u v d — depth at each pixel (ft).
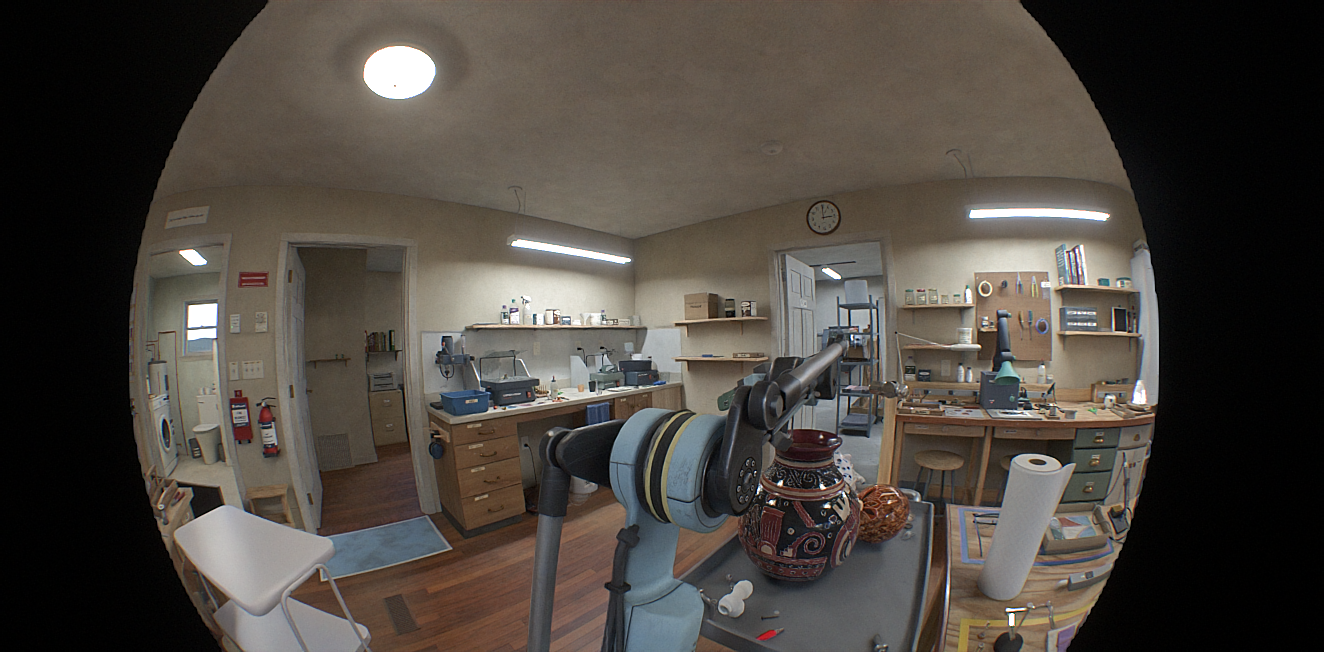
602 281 12.132
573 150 6.379
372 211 6.687
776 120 5.244
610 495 9.548
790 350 9.982
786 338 9.969
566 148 6.275
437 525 7.249
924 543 2.036
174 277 6.003
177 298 6.336
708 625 1.586
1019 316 5.273
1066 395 4.448
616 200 9.227
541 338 10.384
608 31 3.293
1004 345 4.721
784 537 1.802
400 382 15.610
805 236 8.961
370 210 6.647
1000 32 1.557
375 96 3.570
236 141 2.727
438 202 7.918
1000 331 4.872
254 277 4.691
